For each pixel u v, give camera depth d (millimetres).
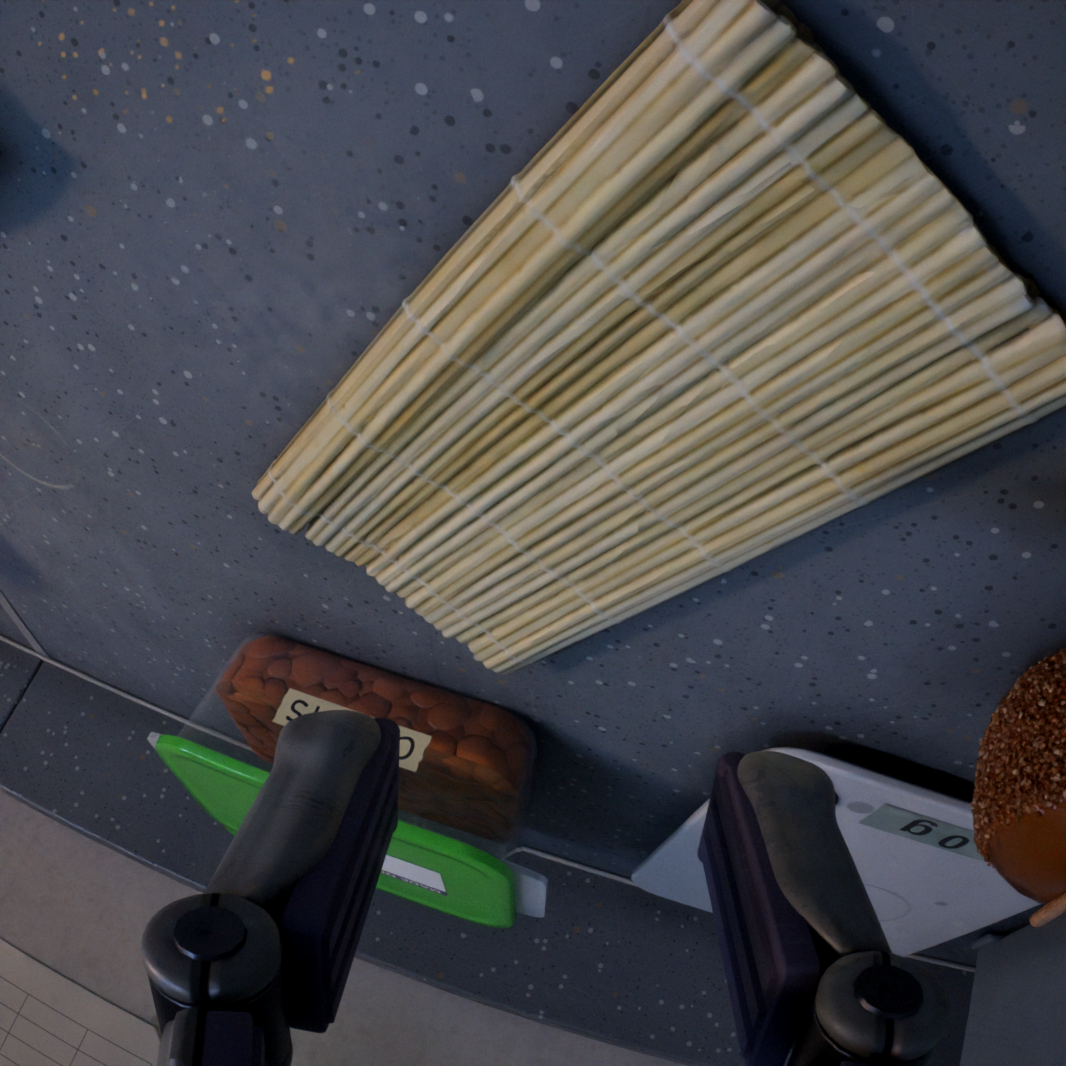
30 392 334
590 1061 501
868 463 216
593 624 309
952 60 145
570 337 217
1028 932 413
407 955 511
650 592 285
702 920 533
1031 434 203
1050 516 220
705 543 261
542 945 520
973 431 196
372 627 387
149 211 238
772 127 157
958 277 167
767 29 142
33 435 360
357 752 98
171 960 66
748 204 173
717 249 185
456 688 406
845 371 197
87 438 346
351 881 83
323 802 89
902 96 154
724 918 94
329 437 277
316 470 290
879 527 245
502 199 197
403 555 321
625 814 463
